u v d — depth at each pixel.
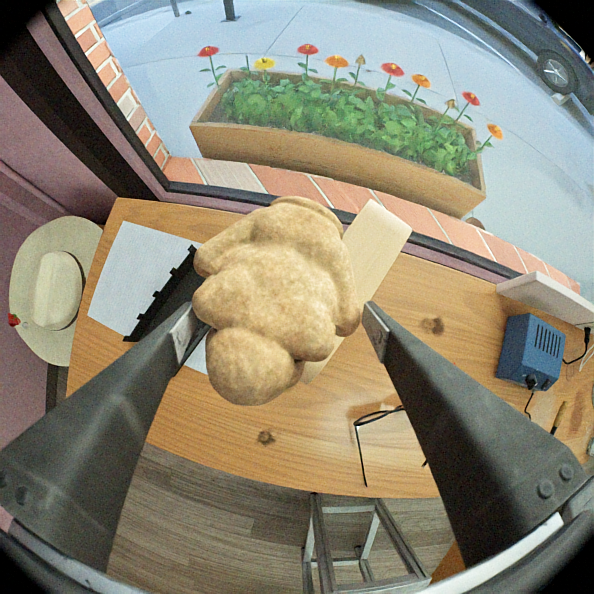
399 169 0.753
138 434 0.062
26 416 0.848
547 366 0.366
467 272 0.725
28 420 0.859
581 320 0.405
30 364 0.916
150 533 1.006
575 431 0.407
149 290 0.471
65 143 0.367
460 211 0.844
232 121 0.803
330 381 0.448
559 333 0.376
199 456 0.425
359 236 0.236
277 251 0.119
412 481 0.415
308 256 0.120
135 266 0.478
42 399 1.000
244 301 0.109
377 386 0.446
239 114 0.780
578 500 0.397
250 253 0.119
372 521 0.921
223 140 0.807
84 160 0.443
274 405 0.442
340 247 0.126
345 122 0.718
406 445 0.428
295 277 0.114
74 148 0.391
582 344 0.449
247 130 0.740
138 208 0.499
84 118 0.344
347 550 1.007
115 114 0.402
